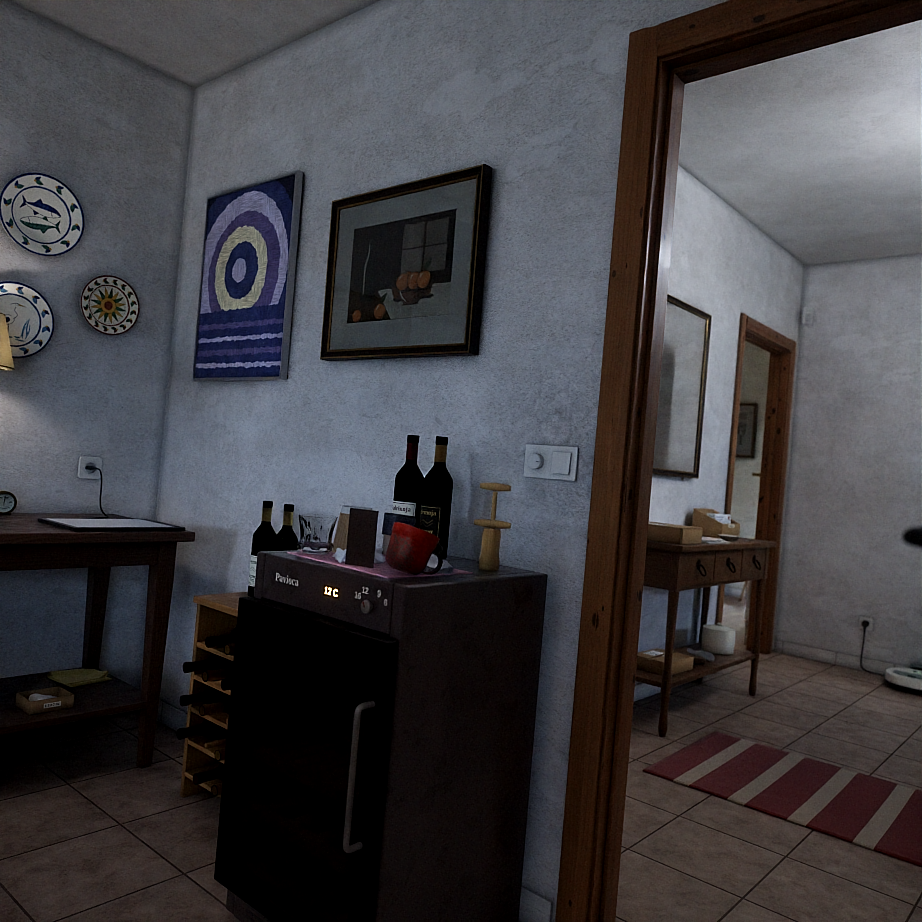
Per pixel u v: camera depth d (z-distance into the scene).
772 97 3.129
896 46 2.708
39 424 2.760
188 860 2.003
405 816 1.487
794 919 1.971
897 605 4.864
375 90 2.415
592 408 1.833
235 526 2.750
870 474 5.012
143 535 2.445
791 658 5.143
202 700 2.328
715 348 4.321
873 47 2.726
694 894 2.051
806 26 1.594
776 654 5.231
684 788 2.766
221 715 2.305
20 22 2.642
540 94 1.994
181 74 3.027
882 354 5.013
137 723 2.941
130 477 3.022
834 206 4.233
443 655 1.544
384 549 1.867
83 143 2.819
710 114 3.315
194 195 3.084
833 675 4.751
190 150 3.127
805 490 5.265
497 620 1.671
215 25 2.654
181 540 2.544
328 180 2.537
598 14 1.895
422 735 1.510
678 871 2.166
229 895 1.745
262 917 1.662
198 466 2.933
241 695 1.706
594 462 1.799
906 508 4.867
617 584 1.760
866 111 3.176
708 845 2.340
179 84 3.082
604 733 1.756
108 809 2.241
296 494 2.537
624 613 1.786
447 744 1.569
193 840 2.107
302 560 1.674
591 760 1.759
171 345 3.118
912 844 2.457
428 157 2.244
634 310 1.765
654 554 3.384
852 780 2.973
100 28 2.738
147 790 2.384
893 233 4.574
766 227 4.659
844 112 3.199
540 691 1.875
